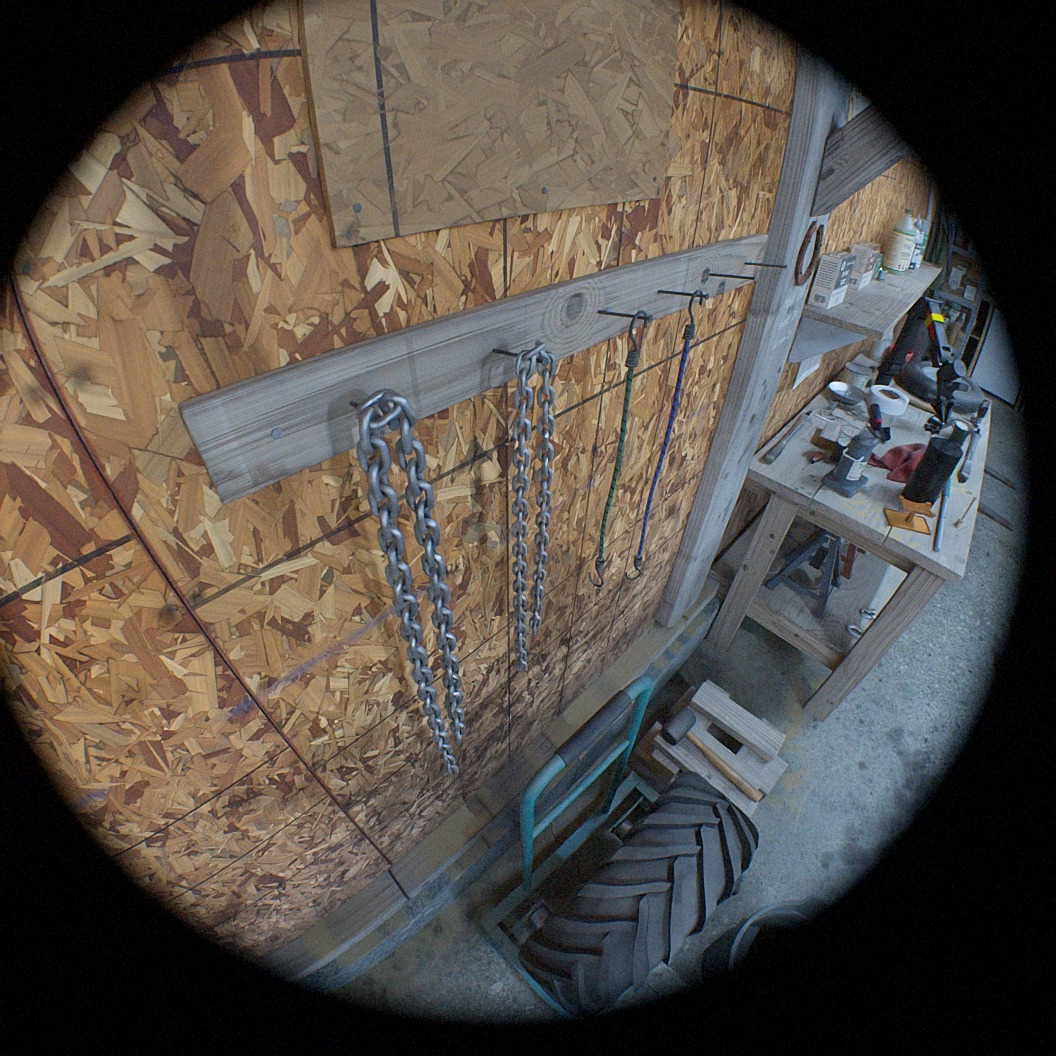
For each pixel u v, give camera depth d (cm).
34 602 31.2
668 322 76.2
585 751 139.1
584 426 73.3
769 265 77.9
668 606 157.0
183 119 24.9
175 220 27.7
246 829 62.3
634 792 140.0
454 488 59.1
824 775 146.6
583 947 75.5
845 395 174.3
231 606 44.5
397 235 37.7
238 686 49.6
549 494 57.7
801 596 168.8
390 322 42.4
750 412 110.3
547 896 125.6
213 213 29.0
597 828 140.3
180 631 41.7
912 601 119.9
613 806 134.0
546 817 90.1
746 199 75.7
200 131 26.0
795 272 90.2
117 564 35.0
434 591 50.2
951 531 117.0
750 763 132.7
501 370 51.9
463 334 46.0
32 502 28.7
